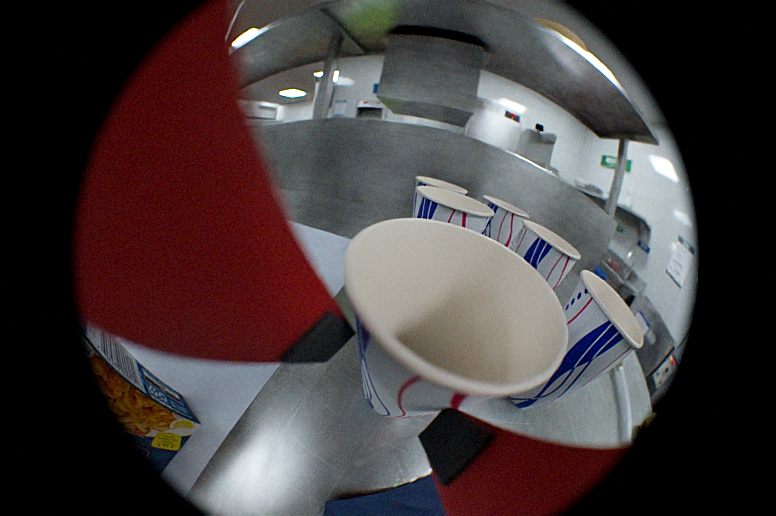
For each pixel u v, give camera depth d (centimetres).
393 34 27.7
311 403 10.7
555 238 17.8
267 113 373.7
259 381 10.8
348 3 12.9
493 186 41.1
